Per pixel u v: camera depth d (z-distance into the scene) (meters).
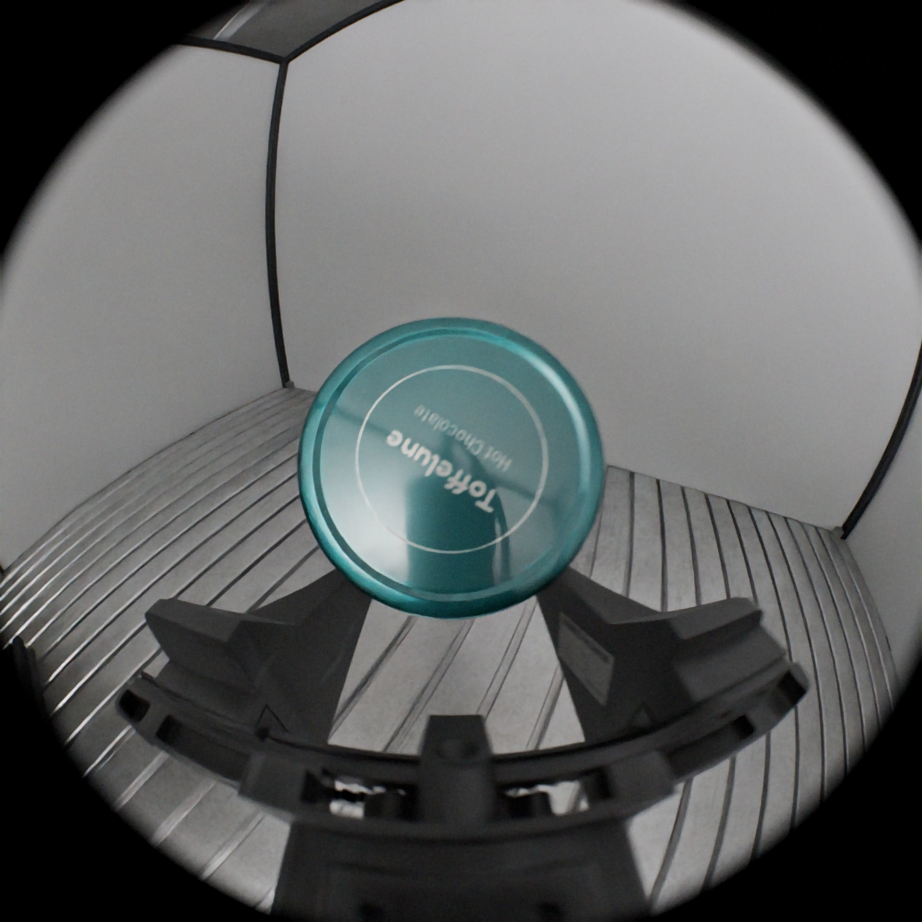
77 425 0.298
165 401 0.497
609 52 0.169
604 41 0.156
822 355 0.256
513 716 0.200
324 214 0.520
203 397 0.593
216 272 0.513
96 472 0.353
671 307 0.365
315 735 0.057
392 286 0.548
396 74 0.296
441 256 0.481
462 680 0.229
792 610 0.231
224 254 0.511
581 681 0.072
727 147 0.191
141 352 0.410
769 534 0.357
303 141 0.433
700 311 0.346
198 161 0.321
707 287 0.323
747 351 0.332
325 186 0.483
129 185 0.215
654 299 0.372
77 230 0.162
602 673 0.063
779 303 0.270
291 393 0.780
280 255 0.622
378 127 0.377
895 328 0.137
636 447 0.492
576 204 0.351
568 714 0.197
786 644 0.201
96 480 0.354
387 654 0.257
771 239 0.232
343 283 0.589
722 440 0.410
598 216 0.347
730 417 0.388
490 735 0.185
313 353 0.726
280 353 0.759
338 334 0.661
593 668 0.067
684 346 0.382
